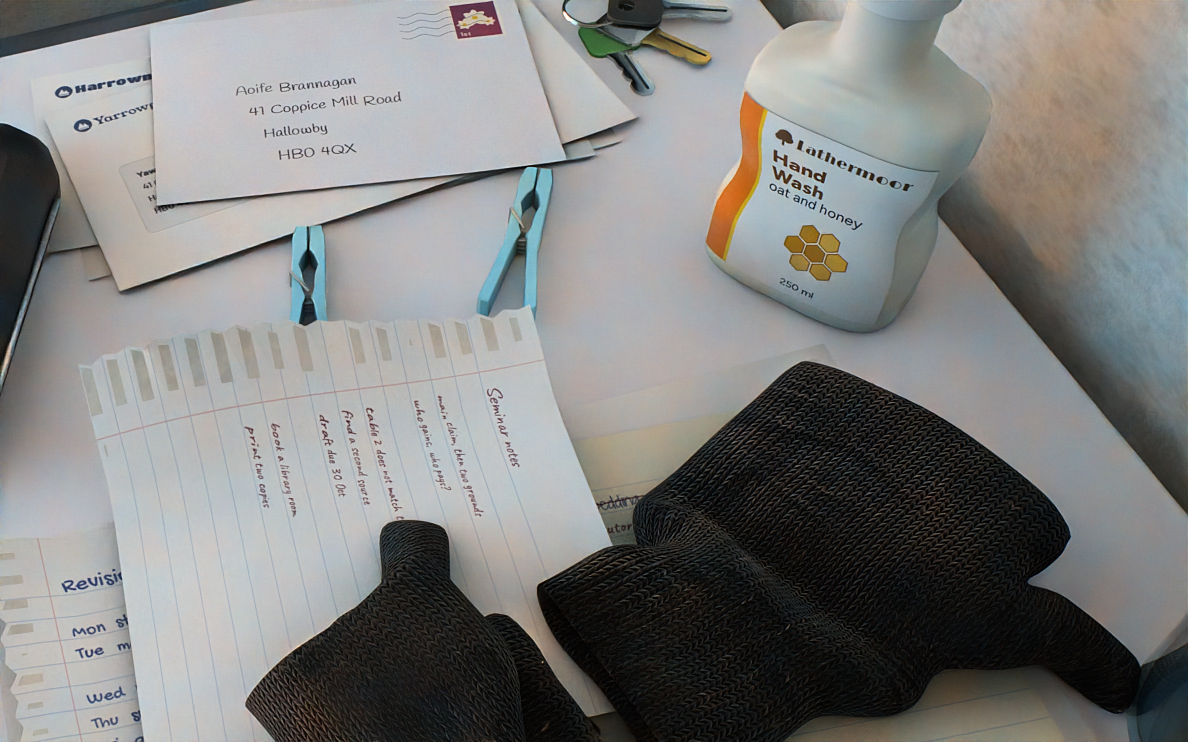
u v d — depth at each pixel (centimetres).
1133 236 45.0
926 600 38.8
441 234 53.5
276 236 53.8
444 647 36.5
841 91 42.5
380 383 45.6
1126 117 44.1
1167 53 41.9
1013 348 47.0
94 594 44.5
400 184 54.8
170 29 62.5
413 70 58.8
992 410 45.5
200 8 189.9
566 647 39.7
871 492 40.8
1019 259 50.8
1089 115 45.7
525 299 49.6
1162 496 42.9
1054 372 46.2
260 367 45.0
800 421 42.6
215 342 44.8
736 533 41.7
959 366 46.8
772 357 47.6
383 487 44.7
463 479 44.4
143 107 59.6
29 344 52.4
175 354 44.8
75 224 55.8
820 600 40.0
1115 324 46.8
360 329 45.3
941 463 40.8
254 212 54.8
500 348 45.8
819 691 38.0
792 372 44.1
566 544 42.3
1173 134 42.4
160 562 44.3
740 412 43.8
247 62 60.4
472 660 36.1
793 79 43.4
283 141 57.0
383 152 55.9
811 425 42.5
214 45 61.4
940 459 40.8
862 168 43.0
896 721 39.0
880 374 47.0
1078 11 45.1
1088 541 42.2
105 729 41.4
